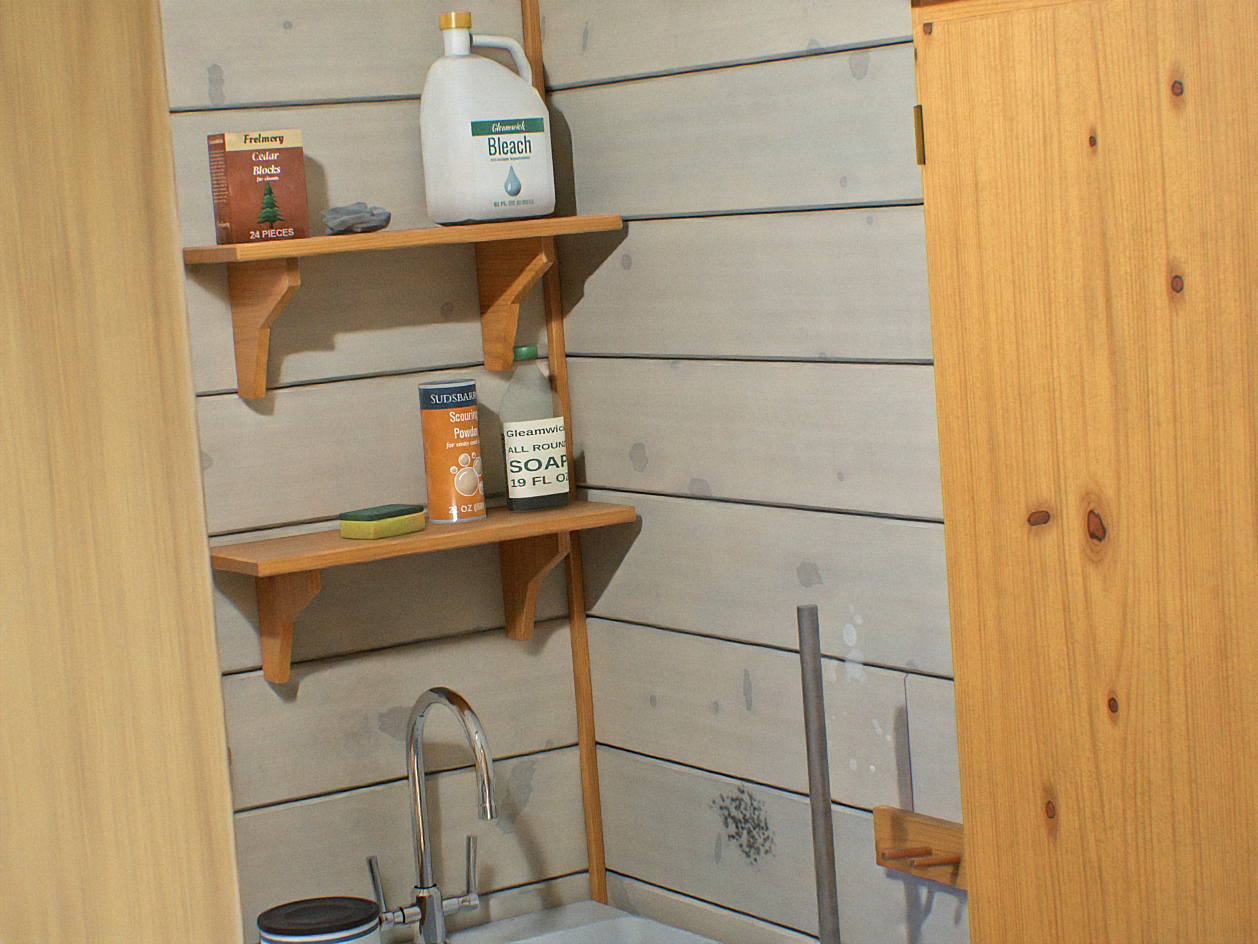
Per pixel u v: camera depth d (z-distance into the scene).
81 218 0.802
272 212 3.385
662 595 3.608
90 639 0.810
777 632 3.393
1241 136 2.022
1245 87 2.013
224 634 3.516
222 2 3.472
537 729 3.769
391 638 3.643
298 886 3.589
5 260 0.790
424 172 3.552
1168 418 2.123
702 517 3.505
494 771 3.737
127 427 0.813
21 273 0.793
